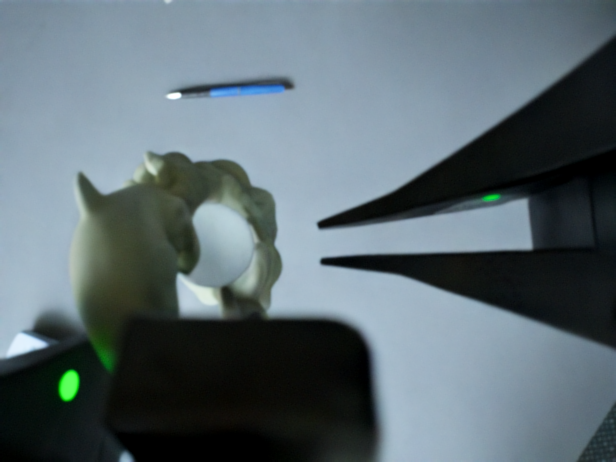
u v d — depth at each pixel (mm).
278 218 501
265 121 510
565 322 98
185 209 141
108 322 98
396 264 142
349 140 510
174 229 135
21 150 502
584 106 90
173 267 116
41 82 509
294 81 515
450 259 127
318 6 523
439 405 488
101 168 502
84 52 513
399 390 488
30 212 496
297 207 503
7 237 494
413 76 518
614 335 86
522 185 114
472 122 515
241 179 214
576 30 527
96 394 111
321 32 520
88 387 107
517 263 110
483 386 490
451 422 486
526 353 494
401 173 508
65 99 508
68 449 99
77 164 502
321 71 516
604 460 1309
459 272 125
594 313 91
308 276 497
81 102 508
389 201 143
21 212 496
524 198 166
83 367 104
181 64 514
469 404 488
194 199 166
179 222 135
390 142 511
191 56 515
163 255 114
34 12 516
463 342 494
